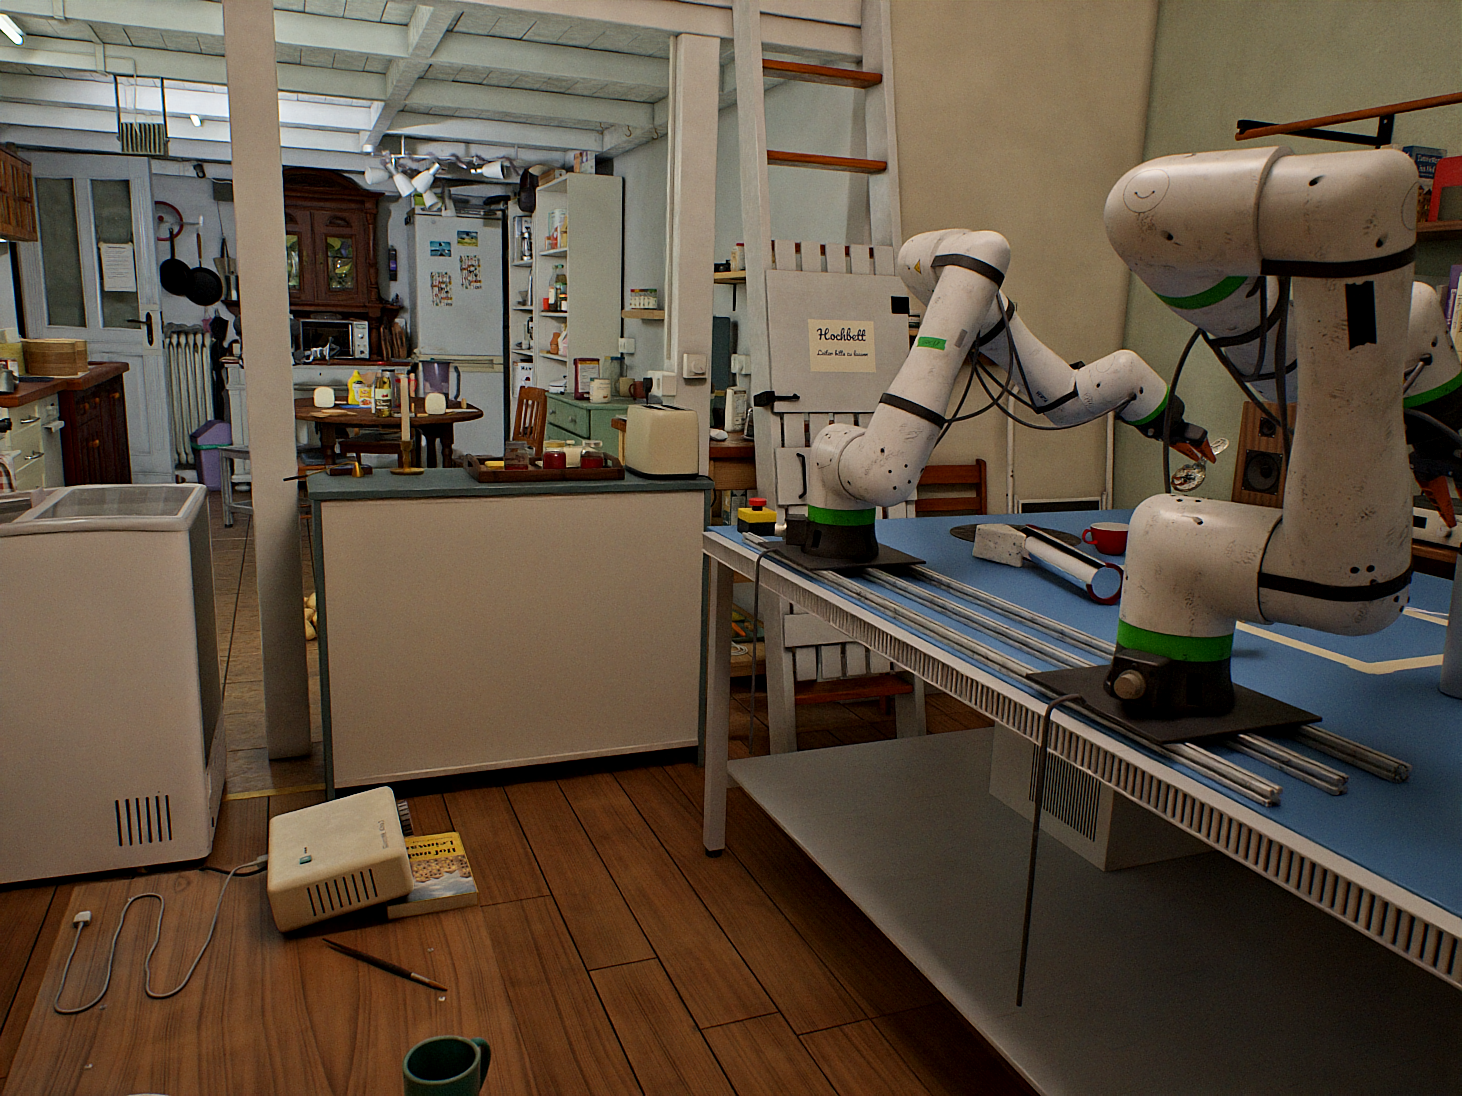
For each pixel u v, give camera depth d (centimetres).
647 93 481.3
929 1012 212.9
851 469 199.6
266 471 303.4
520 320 753.9
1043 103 367.4
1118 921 203.4
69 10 343.8
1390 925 96.5
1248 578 124.3
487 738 300.5
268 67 283.6
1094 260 387.9
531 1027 204.5
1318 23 319.0
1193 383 369.6
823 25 335.8
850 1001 215.5
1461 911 94.1
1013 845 232.0
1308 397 112.7
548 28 377.4
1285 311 119.3
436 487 281.7
